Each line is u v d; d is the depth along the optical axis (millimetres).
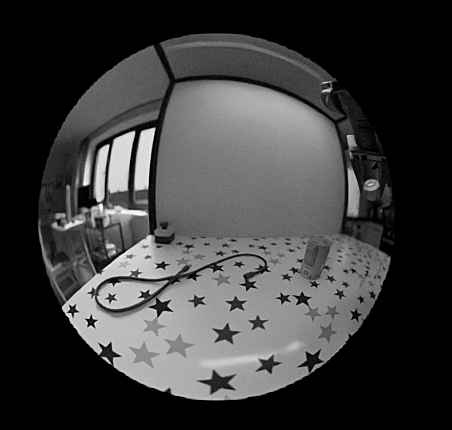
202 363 69
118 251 973
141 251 367
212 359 77
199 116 464
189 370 54
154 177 507
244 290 232
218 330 133
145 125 1200
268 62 328
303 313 133
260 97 432
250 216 556
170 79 346
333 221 569
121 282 195
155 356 63
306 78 317
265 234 572
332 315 90
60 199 964
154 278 246
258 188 533
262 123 470
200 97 436
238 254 391
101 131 963
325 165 502
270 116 459
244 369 56
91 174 1283
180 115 459
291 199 542
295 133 473
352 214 722
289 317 136
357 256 235
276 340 97
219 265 336
